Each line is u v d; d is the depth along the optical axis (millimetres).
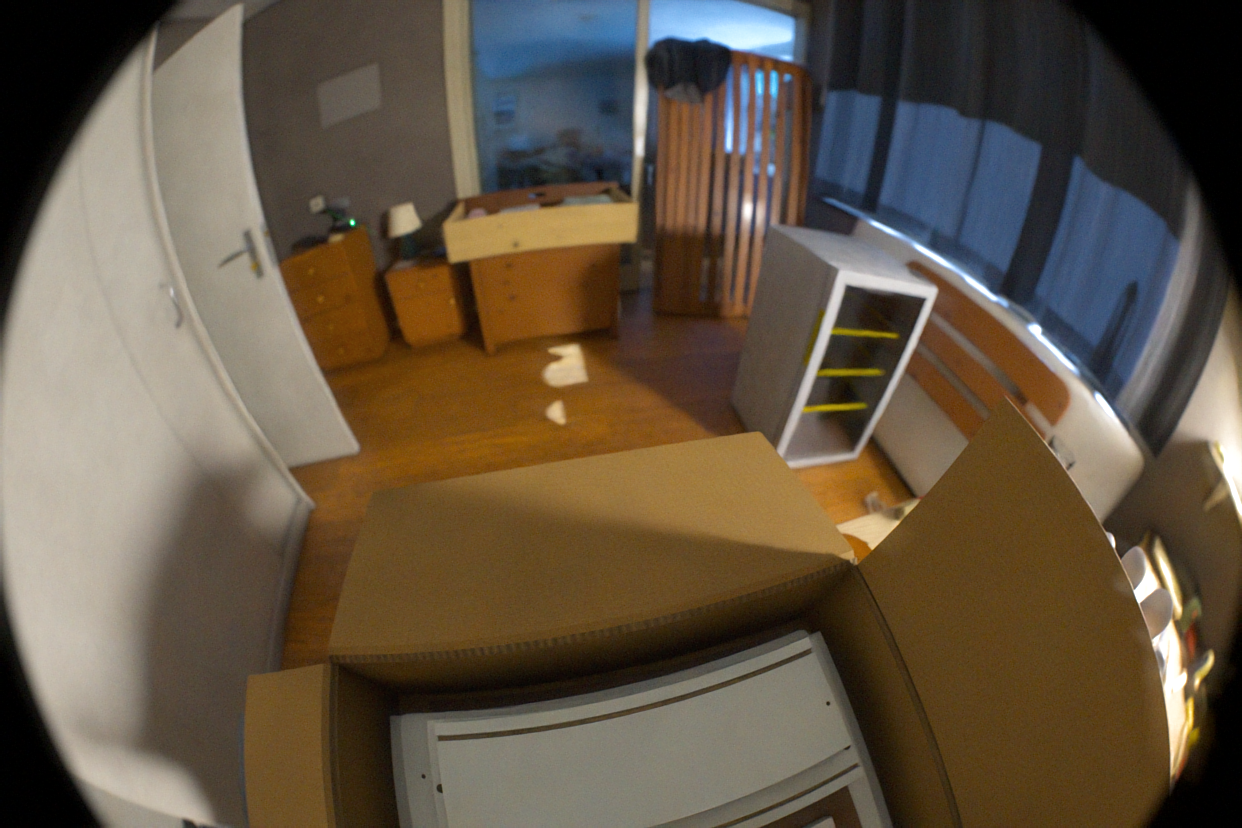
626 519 354
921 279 993
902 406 1472
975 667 176
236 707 593
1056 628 121
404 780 239
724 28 2568
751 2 1204
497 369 1989
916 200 1225
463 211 1814
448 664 264
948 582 213
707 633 335
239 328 955
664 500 372
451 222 1524
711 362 2062
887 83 1002
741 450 431
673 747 223
